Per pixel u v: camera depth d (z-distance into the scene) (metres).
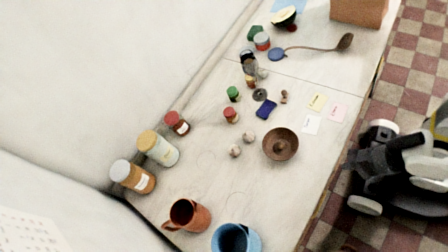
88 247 0.495
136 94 0.968
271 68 1.144
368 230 1.366
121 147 0.995
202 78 1.231
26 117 0.662
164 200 0.970
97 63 0.794
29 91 0.647
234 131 1.031
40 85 0.668
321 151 0.868
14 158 0.636
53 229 0.457
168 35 0.995
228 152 0.989
